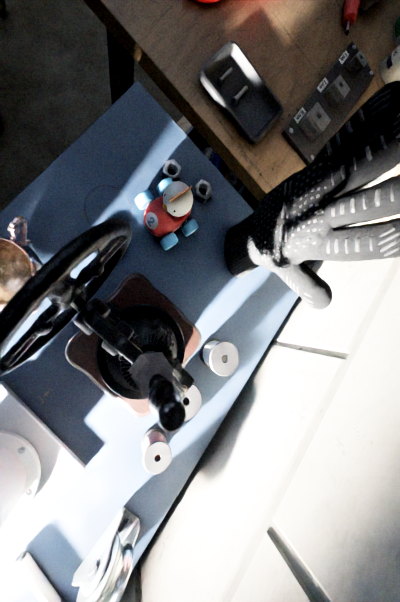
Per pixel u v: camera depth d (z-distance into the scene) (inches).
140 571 16.43
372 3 24.91
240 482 14.23
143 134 16.86
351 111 24.76
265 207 13.11
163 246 16.26
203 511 15.09
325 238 9.77
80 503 14.79
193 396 14.84
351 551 8.51
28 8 47.37
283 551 10.33
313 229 10.14
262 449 14.45
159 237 16.93
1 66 45.59
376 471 9.37
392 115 7.89
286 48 22.49
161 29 18.79
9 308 4.40
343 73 23.97
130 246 16.30
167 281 16.99
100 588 12.09
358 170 8.54
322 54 23.83
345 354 14.14
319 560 9.06
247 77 20.83
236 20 20.93
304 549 9.65
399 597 7.07
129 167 16.48
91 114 50.22
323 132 22.87
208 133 20.31
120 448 15.62
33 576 13.40
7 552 13.58
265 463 13.67
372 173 8.33
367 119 8.29
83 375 15.12
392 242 7.57
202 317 17.69
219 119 20.05
